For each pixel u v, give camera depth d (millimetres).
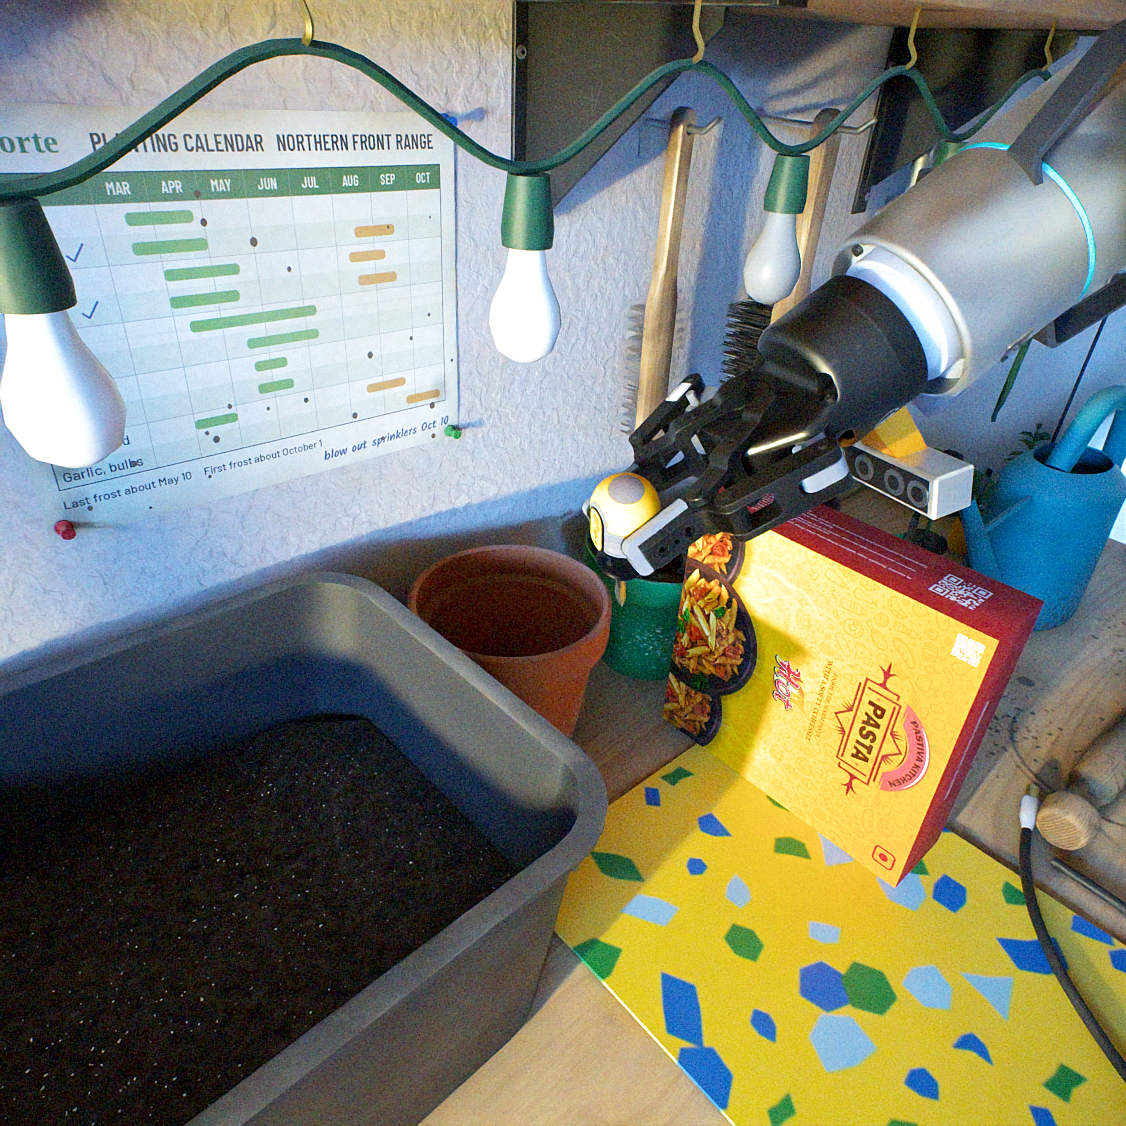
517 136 551
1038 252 378
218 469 513
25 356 219
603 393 726
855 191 855
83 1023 397
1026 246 376
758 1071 457
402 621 510
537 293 320
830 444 362
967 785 649
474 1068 442
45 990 409
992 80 744
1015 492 782
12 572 461
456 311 583
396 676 529
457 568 646
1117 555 970
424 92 500
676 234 638
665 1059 463
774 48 685
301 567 588
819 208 691
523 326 322
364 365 550
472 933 335
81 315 427
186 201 437
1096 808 603
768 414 395
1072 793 598
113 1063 384
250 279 476
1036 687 756
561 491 745
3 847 468
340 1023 303
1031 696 745
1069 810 585
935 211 384
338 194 489
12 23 366
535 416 681
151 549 508
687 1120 438
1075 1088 461
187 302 458
